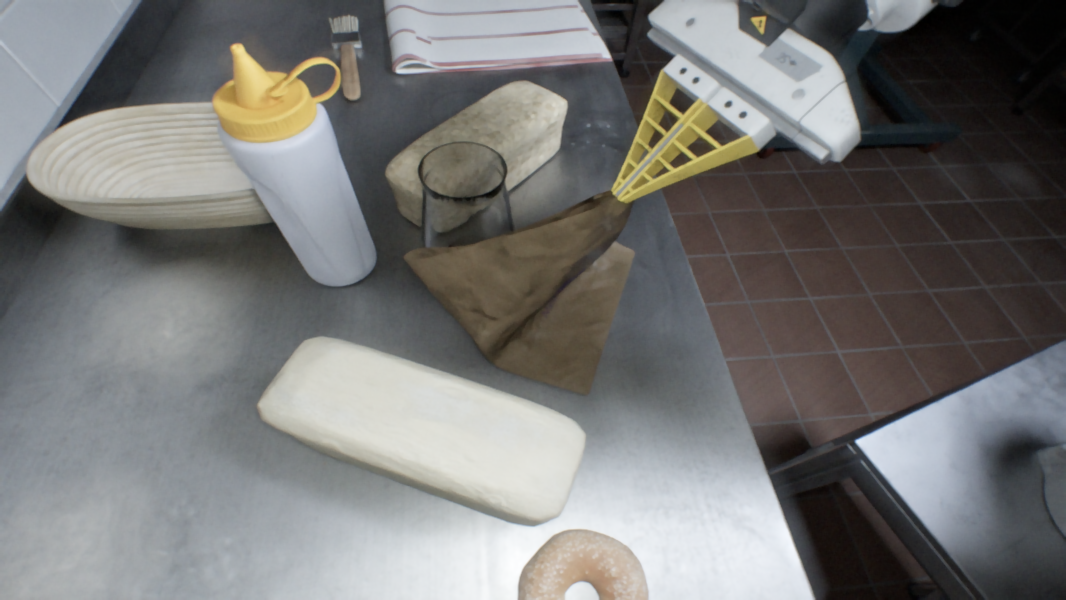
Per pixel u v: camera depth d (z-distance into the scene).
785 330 1.486
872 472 0.589
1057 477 0.568
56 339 0.422
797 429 1.311
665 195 1.794
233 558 0.335
